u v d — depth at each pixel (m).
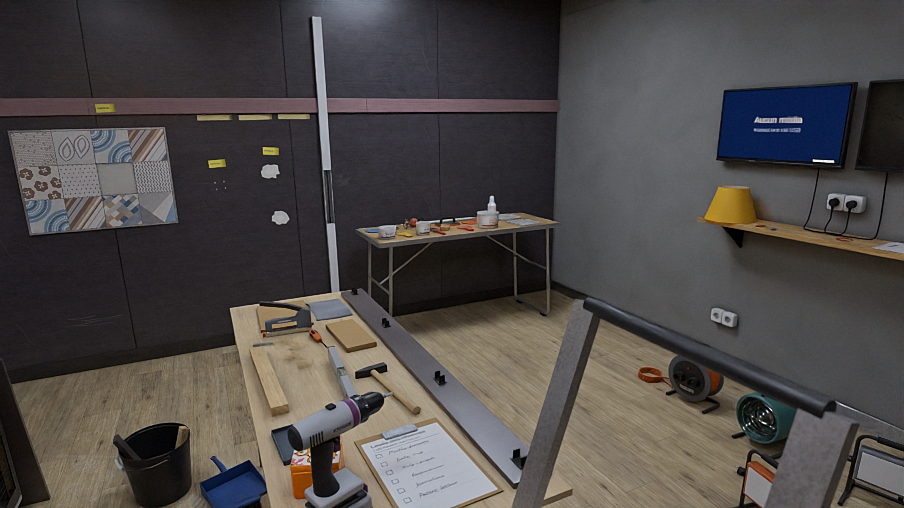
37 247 3.172
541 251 4.884
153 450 2.343
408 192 4.167
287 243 3.839
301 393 1.534
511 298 4.762
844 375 2.714
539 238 4.839
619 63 3.878
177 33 3.244
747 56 2.981
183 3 3.221
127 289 3.443
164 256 3.498
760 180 3.006
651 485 2.283
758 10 2.888
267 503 2.207
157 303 3.543
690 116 3.380
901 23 2.306
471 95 4.217
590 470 2.391
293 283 3.926
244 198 3.638
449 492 1.106
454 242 4.454
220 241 3.633
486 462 1.210
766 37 2.868
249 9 3.388
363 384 1.583
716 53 3.155
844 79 2.545
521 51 4.324
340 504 1.002
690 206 3.468
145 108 3.244
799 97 2.692
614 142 4.028
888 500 2.152
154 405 2.998
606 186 4.168
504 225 3.995
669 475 2.346
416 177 4.168
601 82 4.073
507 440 1.266
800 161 2.729
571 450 2.541
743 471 2.089
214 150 3.487
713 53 3.173
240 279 3.750
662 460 2.452
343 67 3.731
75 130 3.116
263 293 3.844
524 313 4.383
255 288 3.811
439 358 3.565
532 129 4.541
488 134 4.364
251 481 2.342
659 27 3.511
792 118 2.738
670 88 3.494
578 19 4.217
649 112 3.682
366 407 1.011
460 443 1.283
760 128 2.903
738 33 3.012
